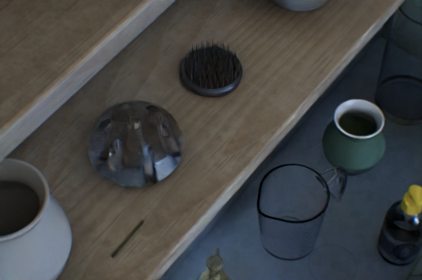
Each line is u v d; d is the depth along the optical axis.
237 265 1.510
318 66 1.026
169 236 0.898
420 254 1.529
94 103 0.990
